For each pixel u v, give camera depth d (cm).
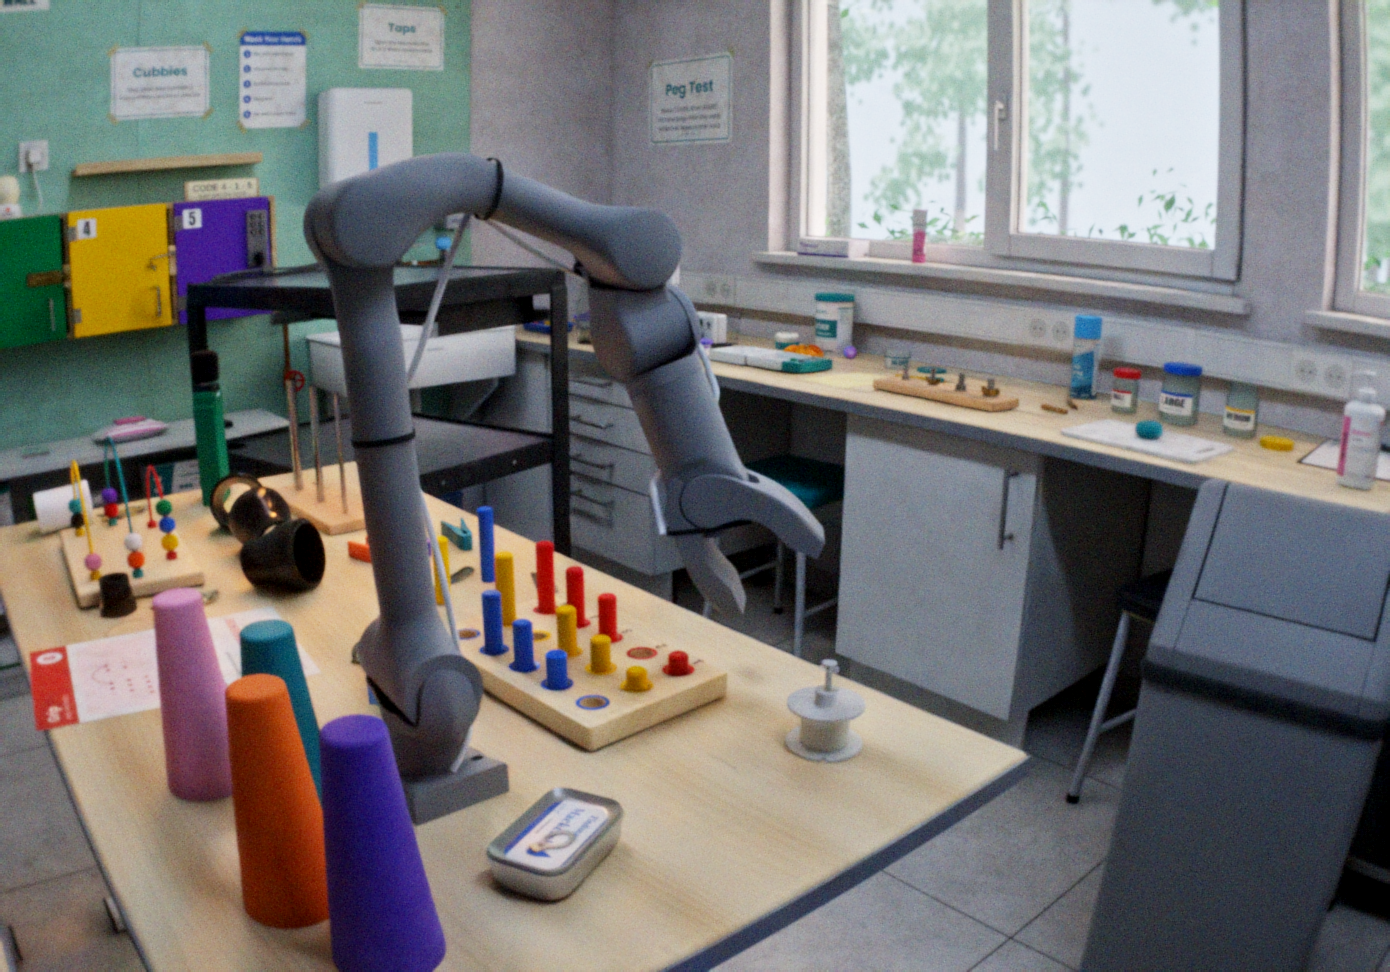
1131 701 252.6
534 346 322.1
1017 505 206.5
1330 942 156.9
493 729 94.3
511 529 358.6
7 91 233.0
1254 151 203.8
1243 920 129.0
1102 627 238.1
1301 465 177.9
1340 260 201.1
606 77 363.1
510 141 344.7
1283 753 122.3
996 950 166.5
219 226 267.5
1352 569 122.2
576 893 71.0
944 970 162.3
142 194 267.0
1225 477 168.4
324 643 111.7
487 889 71.1
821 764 88.8
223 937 63.3
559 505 242.1
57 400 263.8
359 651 84.0
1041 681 222.7
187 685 77.9
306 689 74.4
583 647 105.9
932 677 231.0
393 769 59.7
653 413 85.7
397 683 77.4
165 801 79.0
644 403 85.9
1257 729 124.4
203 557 138.2
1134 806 138.4
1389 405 188.0
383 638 79.4
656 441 86.5
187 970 59.5
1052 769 225.3
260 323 300.3
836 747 90.2
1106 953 145.0
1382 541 121.4
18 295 234.6
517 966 63.1
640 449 297.0
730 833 78.7
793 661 109.3
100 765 83.4
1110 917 143.7
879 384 240.9
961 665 224.2
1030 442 197.4
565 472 241.7
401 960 60.3
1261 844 126.0
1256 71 198.5
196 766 79.0
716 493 85.0
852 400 230.4
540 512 342.2
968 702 224.3
